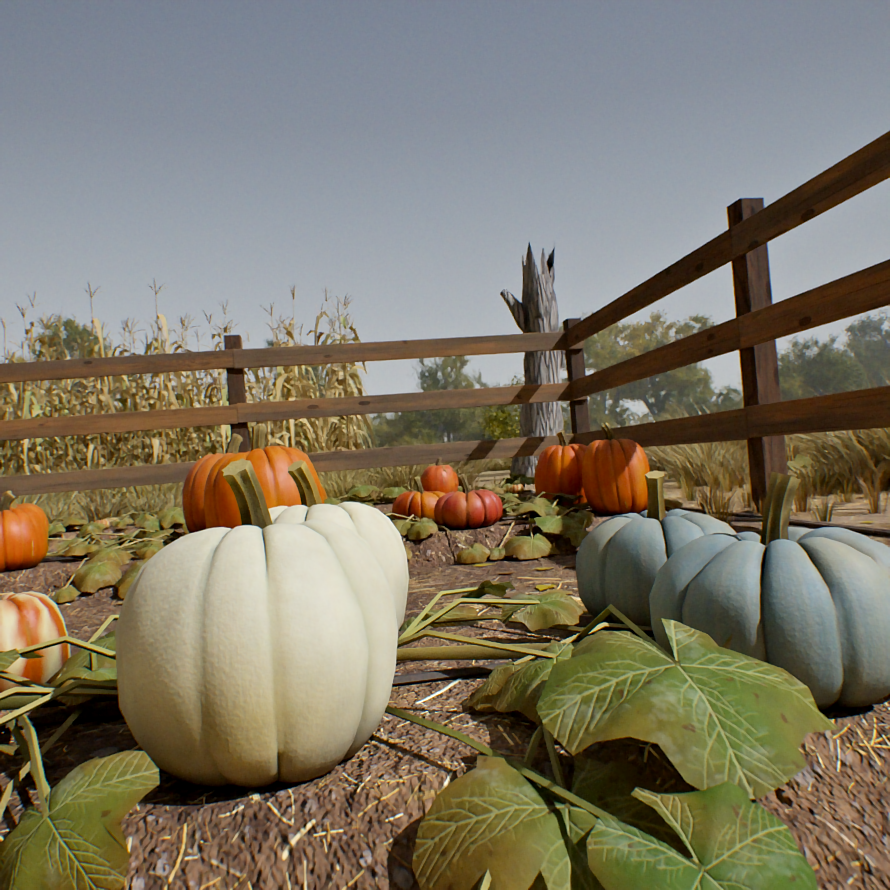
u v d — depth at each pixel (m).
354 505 0.916
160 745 0.551
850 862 0.517
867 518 2.668
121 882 0.462
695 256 3.489
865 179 2.361
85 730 0.735
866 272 2.389
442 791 0.514
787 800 0.552
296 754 0.545
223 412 5.179
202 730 0.536
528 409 10.353
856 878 0.509
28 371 5.020
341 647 0.557
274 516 0.883
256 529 0.597
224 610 0.538
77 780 0.502
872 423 2.413
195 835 0.524
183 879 0.500
